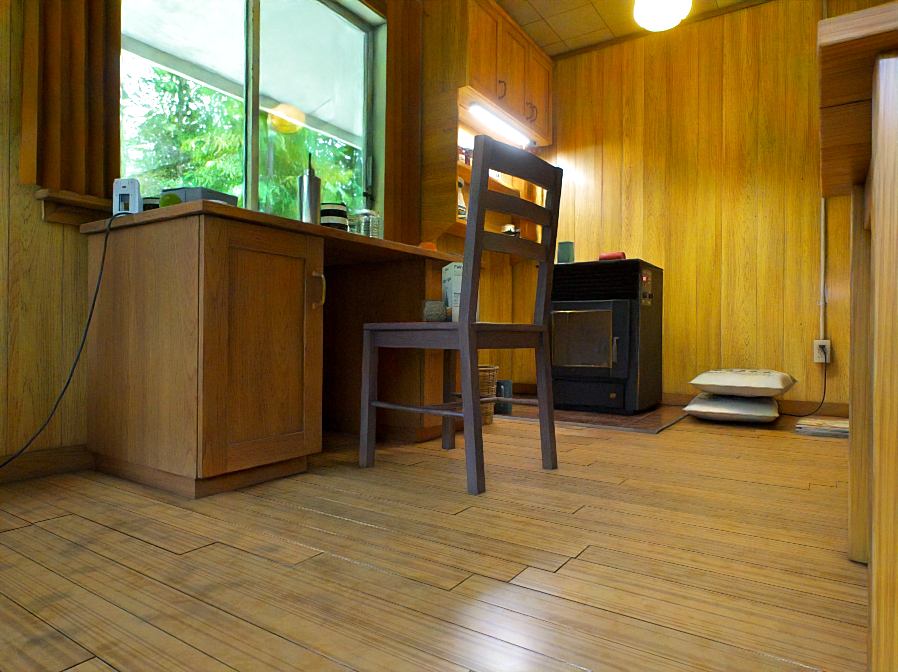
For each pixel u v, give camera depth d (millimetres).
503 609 866
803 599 908
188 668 706
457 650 752
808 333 3092
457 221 3037
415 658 732
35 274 1621
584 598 904
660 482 1628
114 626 805
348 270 2362
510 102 3404
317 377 1690
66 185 1611
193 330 1396
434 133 3108
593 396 3002
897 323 565
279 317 1580
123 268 1584
